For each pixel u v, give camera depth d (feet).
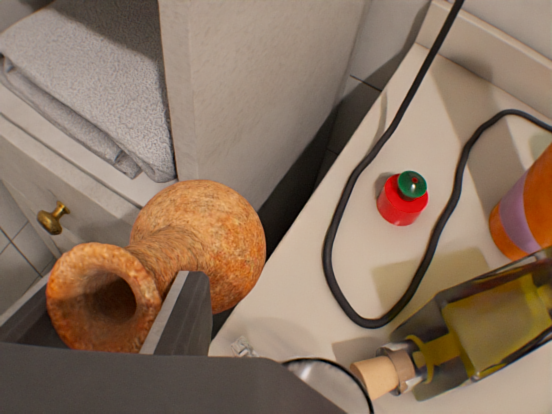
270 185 1.575
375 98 1.826
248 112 1.013
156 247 0.459
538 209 0.925
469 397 0.903
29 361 0.224
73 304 0.373
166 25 0.635
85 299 0.386
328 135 2.091
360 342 0.945
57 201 1.519
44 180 1.429
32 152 1.328
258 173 1.357
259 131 1.156
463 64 1.419
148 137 1.190
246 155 1.164
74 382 0.212
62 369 0.220
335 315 0.970
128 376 0.220
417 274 1.018
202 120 0.822
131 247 0.434
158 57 1.310
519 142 1.293
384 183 1.154
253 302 0.965
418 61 1.414
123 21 1.386
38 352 0.232
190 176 0.965
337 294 0.973
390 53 1.617
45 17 1.304
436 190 1.162
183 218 0.600
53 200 1.564
